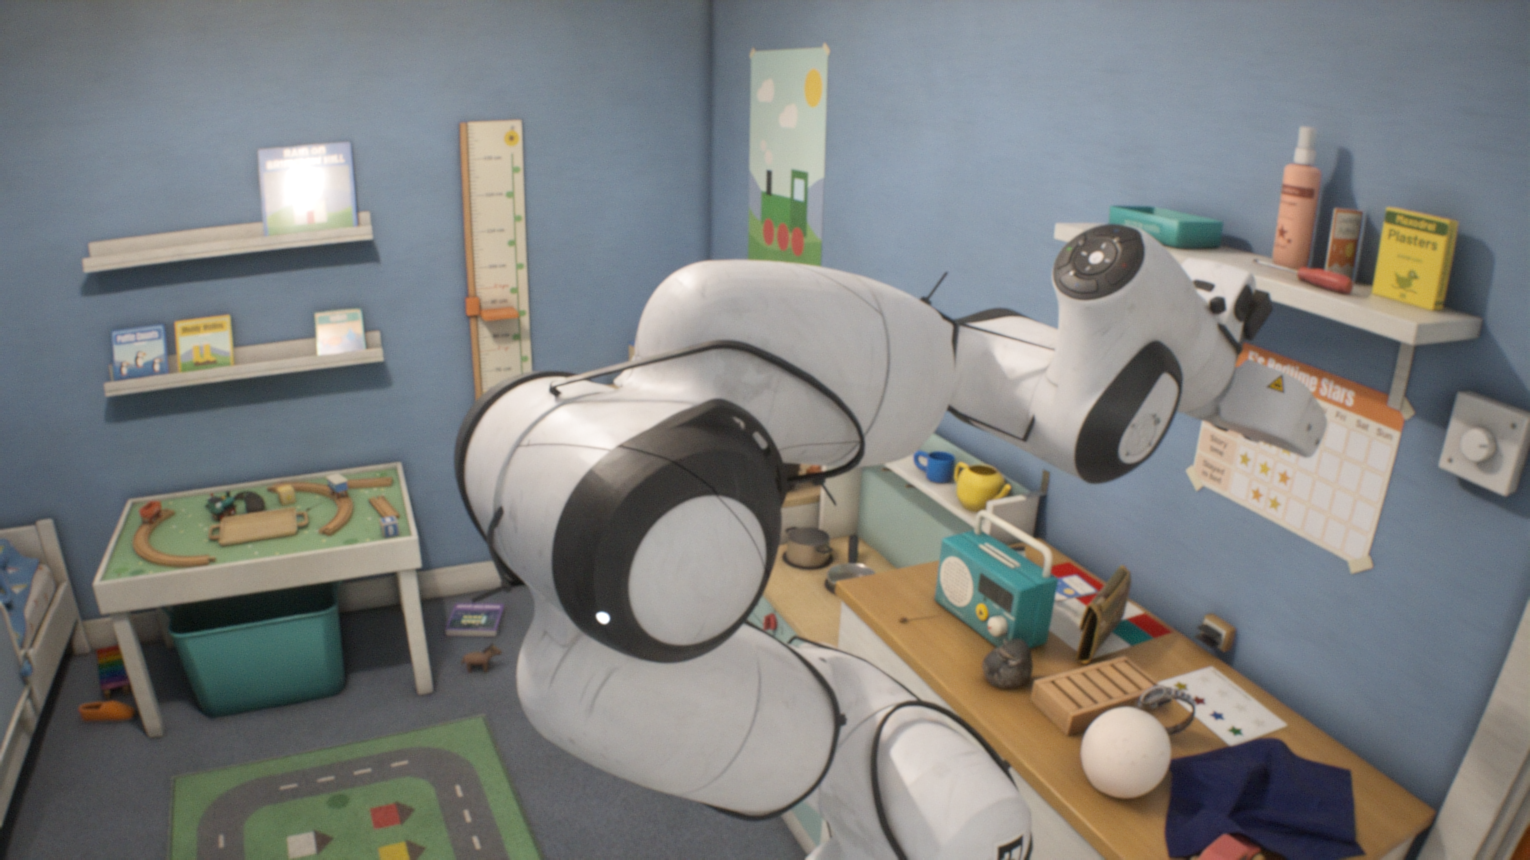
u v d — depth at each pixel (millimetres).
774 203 2384
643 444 408
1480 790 847
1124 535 1399
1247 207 1096
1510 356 797
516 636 2714
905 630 1306
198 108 2173
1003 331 712
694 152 2716
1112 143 1299
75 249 2170
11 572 2234
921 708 659
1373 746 1000
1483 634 855
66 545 2416
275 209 2291
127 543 2211
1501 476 799
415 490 2771
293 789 2051
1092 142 1337
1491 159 779
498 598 2911
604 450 417
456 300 2618
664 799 2092
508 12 2381
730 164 2609
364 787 2077
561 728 480
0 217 2061
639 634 399
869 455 527
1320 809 924
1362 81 903
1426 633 925
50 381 2255
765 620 1918
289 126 2280
